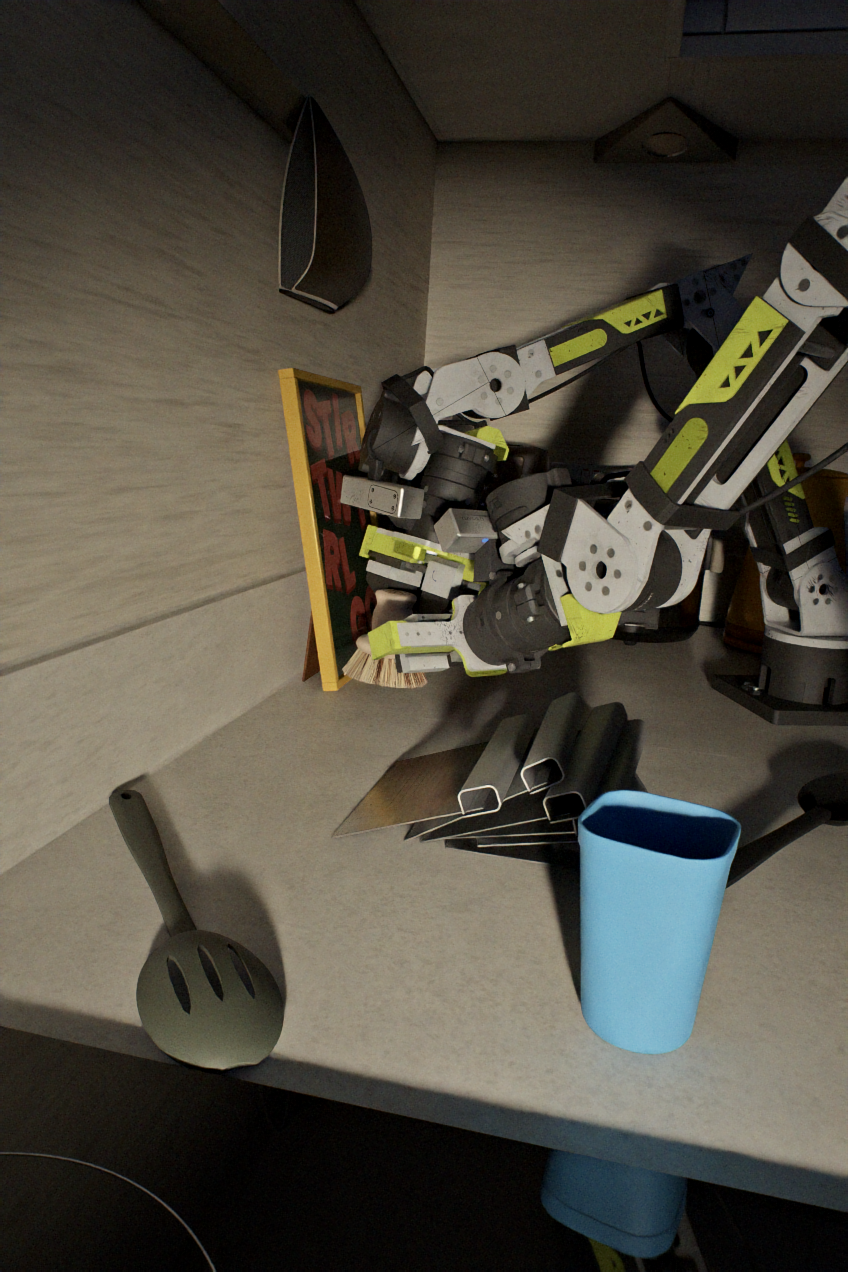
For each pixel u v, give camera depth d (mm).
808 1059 390
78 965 426
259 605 846
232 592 800
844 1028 413
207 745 737
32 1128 319
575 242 1361
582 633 603
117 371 595
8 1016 386
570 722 615
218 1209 291
